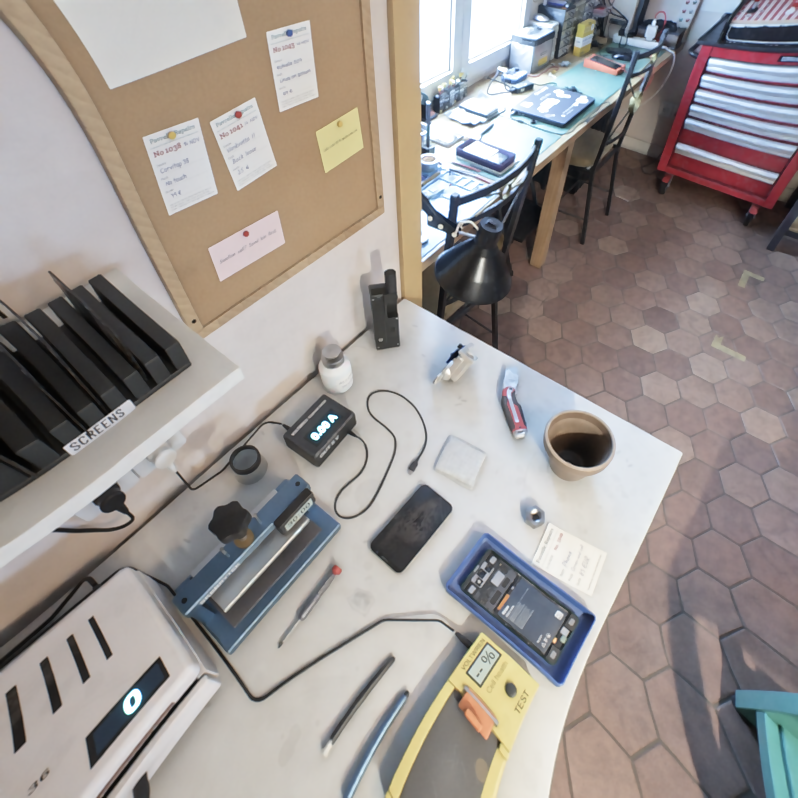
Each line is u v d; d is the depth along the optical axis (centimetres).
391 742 60.3
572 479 81.7
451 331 107.8
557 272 252.4
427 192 168.5
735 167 263.9
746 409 194.8
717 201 297.9
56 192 47.9
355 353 103.5
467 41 211.9
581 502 81.3
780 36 223.8
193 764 60.5
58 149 46.4
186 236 61.4
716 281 247.5
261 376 88.2
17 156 44.5
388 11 71.7
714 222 282.7
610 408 195.8
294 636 67.8
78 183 49.1
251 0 53.6
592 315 231.2
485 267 112.0
